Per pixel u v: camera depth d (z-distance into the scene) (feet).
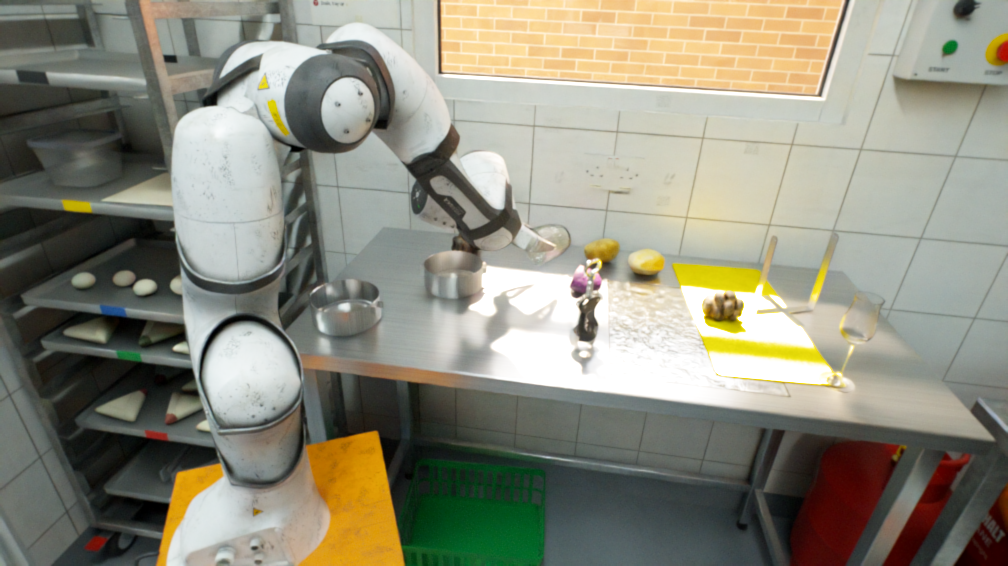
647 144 4.216
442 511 5.624
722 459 5.514
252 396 1.891
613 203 4.471
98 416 4.553
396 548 2.658
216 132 1.747
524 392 3.008
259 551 2.469
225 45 4.361
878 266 4.376
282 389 1.957
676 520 5.655
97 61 4.049
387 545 2.671
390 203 4.775
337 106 1.784
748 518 5.486
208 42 4.370
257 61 1.858
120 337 4.246
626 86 4.155
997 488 3.120
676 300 3.849
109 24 4.426
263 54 1.884
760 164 4.156
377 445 3.257
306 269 5.226
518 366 3.088
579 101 4.216
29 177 3.854
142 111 4.733
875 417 2.819
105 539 4.798
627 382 2.997
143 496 4.733
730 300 3.501
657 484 5.796
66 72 3.519
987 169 3.934
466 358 3.137
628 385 2.974
